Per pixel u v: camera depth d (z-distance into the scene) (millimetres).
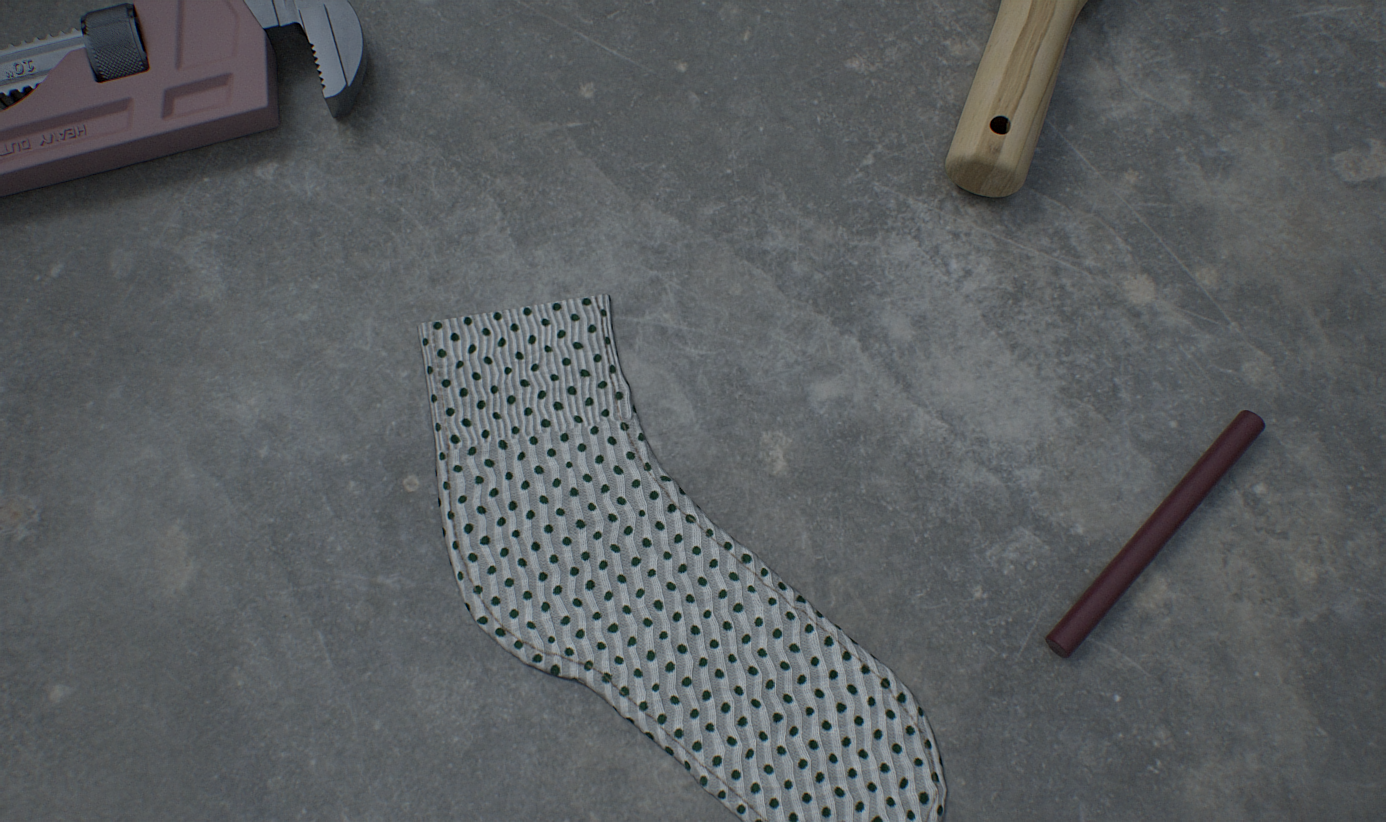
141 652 449
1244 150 514
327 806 436
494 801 437
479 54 519
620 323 487
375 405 476
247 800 436
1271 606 462
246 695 445
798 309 490
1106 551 466
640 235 498
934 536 467
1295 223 505
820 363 484
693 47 522
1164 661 456
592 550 458
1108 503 471
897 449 476
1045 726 448
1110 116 517
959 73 521
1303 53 527
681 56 520
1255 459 477
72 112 484
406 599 456
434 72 516
